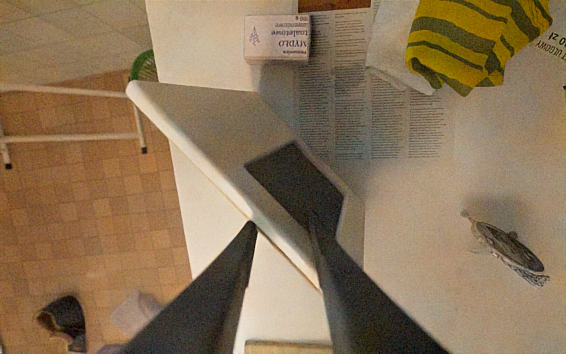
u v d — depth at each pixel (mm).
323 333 379
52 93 1311
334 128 346
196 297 97
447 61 290
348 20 331
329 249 135
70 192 1358
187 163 374
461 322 356
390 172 345
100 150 1315
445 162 336
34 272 1432
